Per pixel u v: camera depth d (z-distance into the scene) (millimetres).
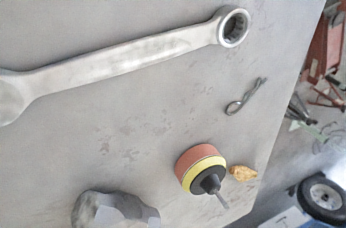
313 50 1645
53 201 278
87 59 187
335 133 2970
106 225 276
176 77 253
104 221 272
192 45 223
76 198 293
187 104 285
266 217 3789
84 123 235
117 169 296
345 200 3175
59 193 275
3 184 235
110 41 199
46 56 184
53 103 209
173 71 247
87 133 243
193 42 222
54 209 287
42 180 253
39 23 170
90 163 270
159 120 279
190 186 323
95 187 297
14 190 245
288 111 2061
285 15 272
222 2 226
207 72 269
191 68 255
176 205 422
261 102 353
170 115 283
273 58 307
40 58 183
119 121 253
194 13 219
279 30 282
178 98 272
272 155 2527
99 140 256
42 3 164
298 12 279
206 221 528
